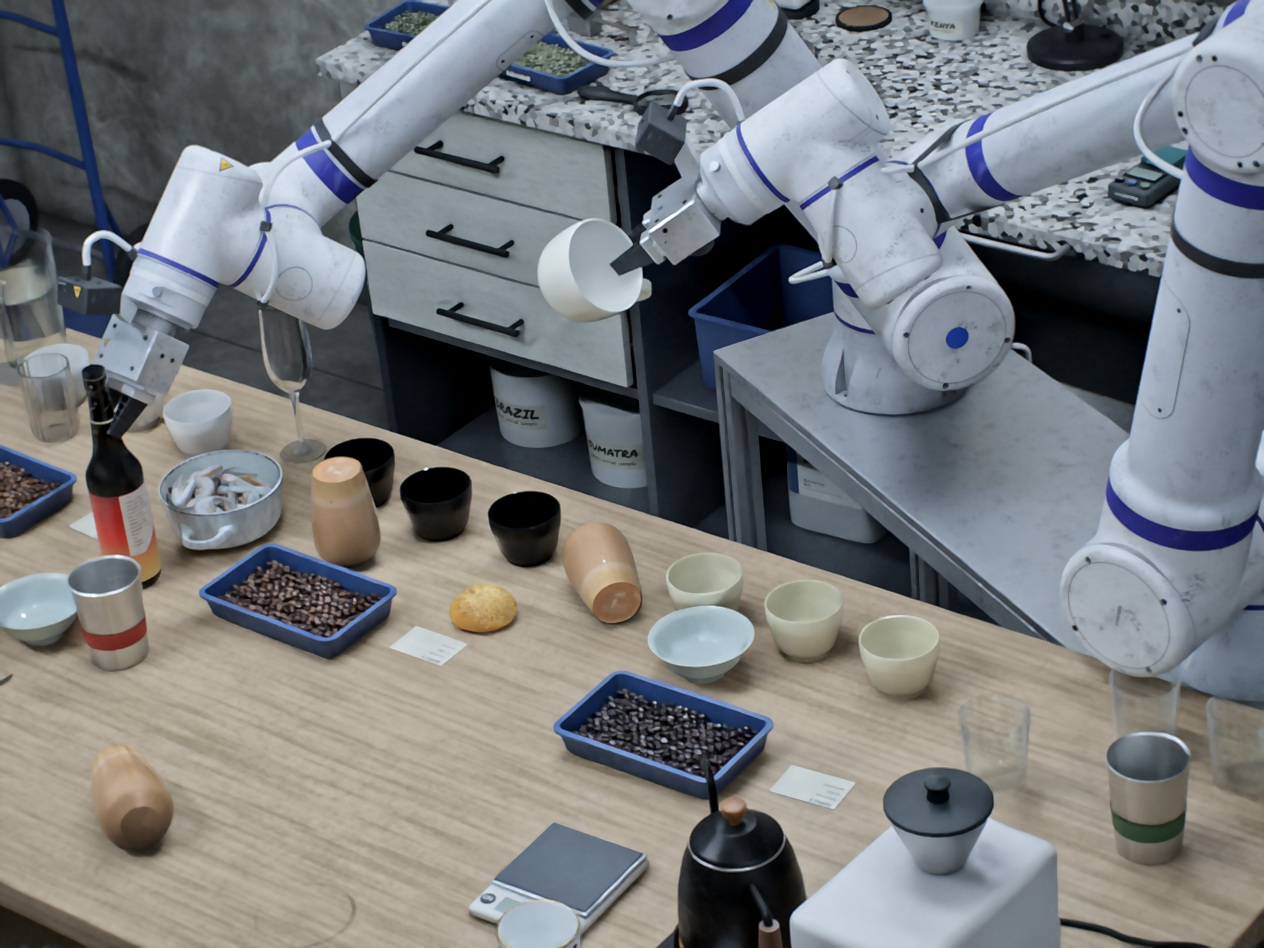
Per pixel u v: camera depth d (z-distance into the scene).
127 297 3.536
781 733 3.276
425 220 5.097
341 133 3.663
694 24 3.526
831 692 3.333
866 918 2.583
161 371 3.525
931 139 3.414
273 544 3.630
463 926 3.047
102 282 3.498
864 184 3.309
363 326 6.200
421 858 3.146
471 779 3.255
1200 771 3.156
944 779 2.597
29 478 3.856
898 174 3.351
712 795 2.969
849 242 3.316
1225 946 2.920
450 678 3.420
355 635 3.488
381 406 5.911
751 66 3.562
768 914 2.802
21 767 3.347
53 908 3.139
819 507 5.129
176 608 3.594
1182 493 3.138
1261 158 2.861
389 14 5.099
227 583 3.586
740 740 3.238
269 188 3.591
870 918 2.583
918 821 2.581
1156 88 3.103
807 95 3.310
